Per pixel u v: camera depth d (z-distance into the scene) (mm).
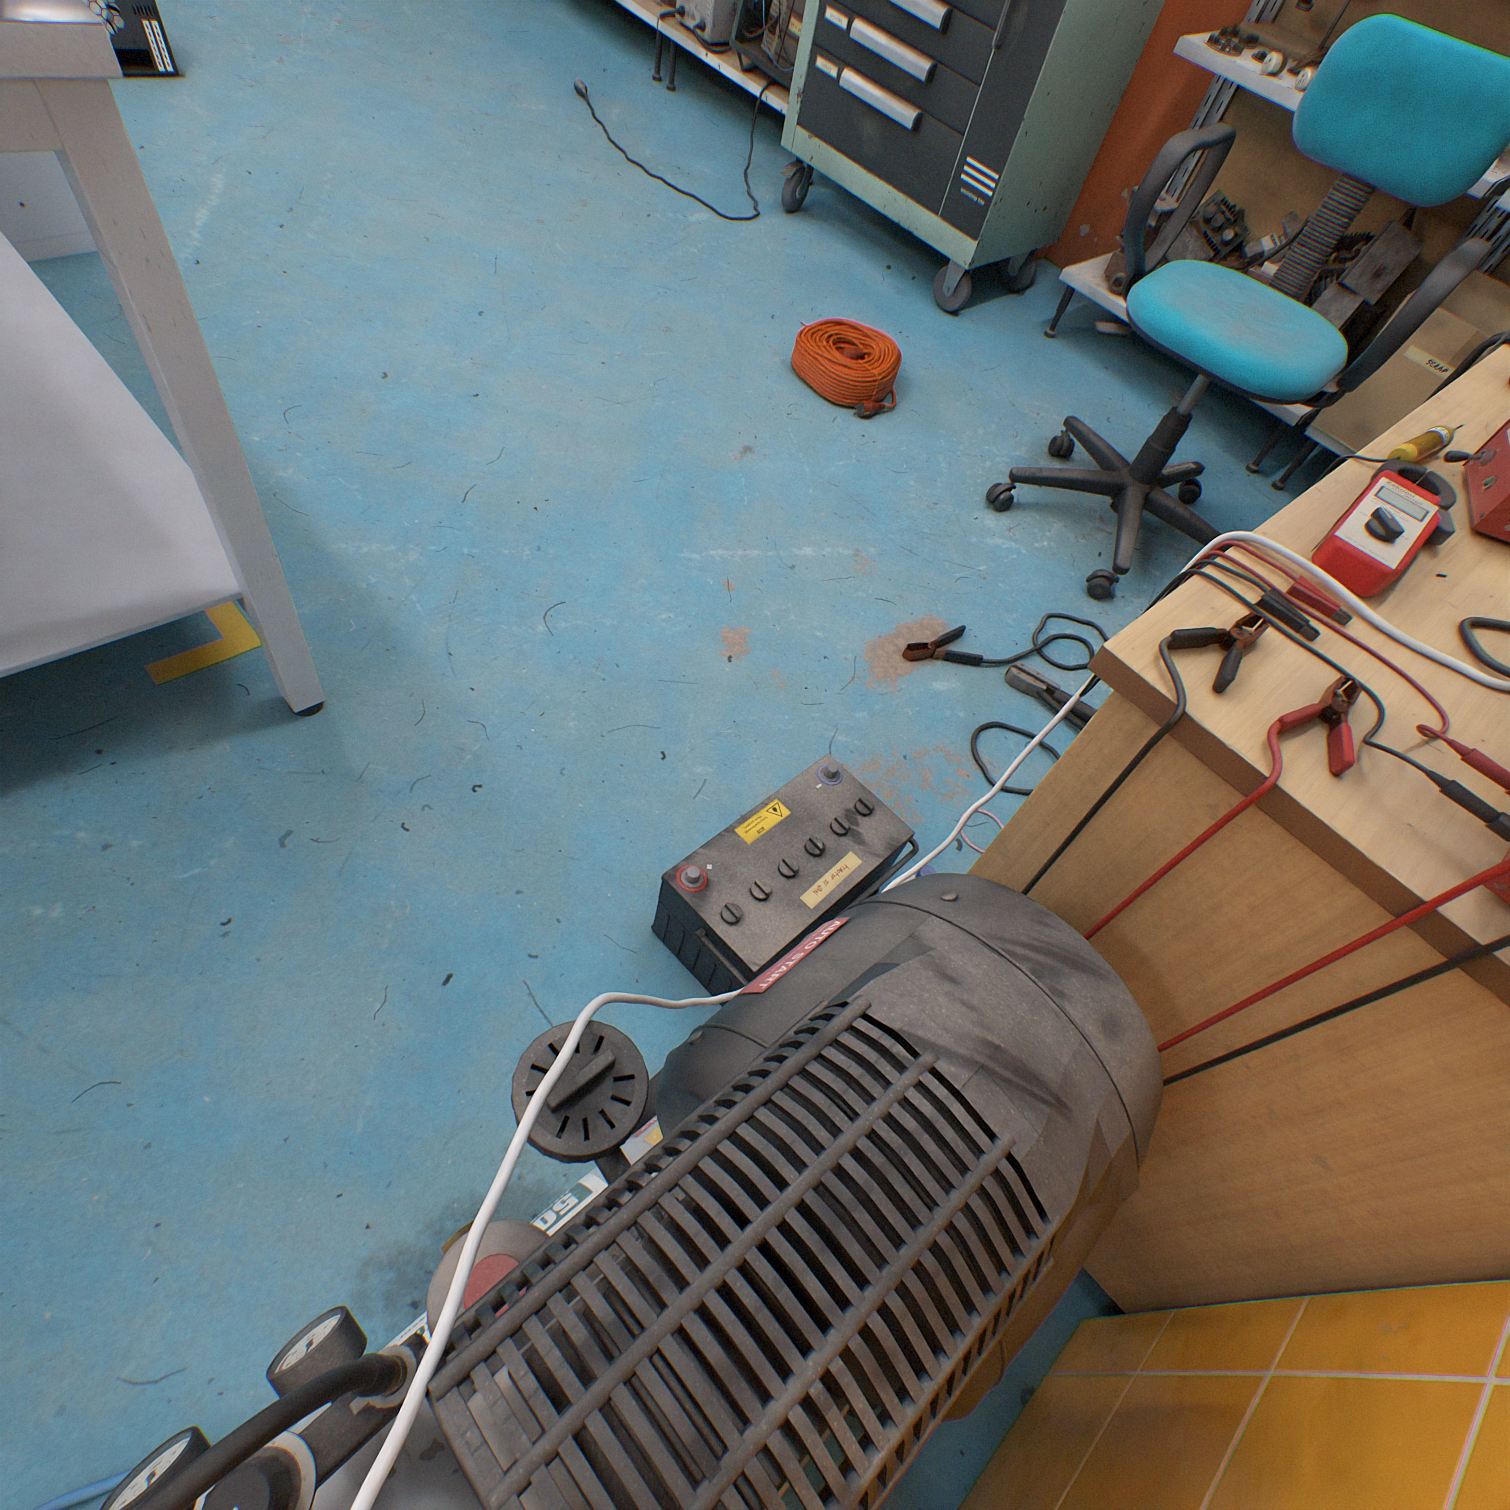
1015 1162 481
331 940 1183
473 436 1842
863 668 1668
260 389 1797
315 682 1333
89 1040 1060
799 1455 388
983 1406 1019
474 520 1698
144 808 1239
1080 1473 826
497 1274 525
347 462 1723
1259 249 2258
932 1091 448
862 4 2284
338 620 1495
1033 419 2322
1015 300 2713
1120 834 683
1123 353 2646
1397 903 534
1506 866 475
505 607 1584
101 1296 929
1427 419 898
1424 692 632
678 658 1593
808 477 1982
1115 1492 761
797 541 1845
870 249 2723
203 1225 977
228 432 982
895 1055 459
